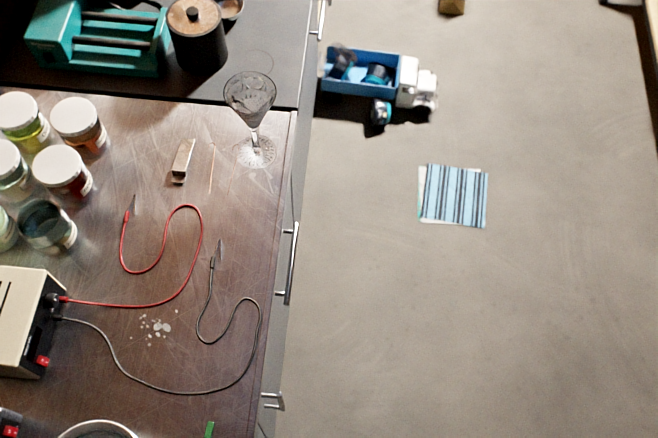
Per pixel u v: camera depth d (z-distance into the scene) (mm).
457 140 2190
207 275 1026
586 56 2389
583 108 2275
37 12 1155
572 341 1874
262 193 1100
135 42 1173
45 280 918
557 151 2185
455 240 2013
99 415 920
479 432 1744
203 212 1079
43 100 1172
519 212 2069
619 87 2326
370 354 1833
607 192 2117
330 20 2423
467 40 2403
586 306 1927
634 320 1912
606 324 1902
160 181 1103
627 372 1837
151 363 957
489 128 2219
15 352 863
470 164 2147
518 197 2095
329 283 1929
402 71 2113
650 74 2360
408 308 1902
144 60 1187
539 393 1799
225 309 1001
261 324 989
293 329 1858
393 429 1739
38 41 1129
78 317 986
